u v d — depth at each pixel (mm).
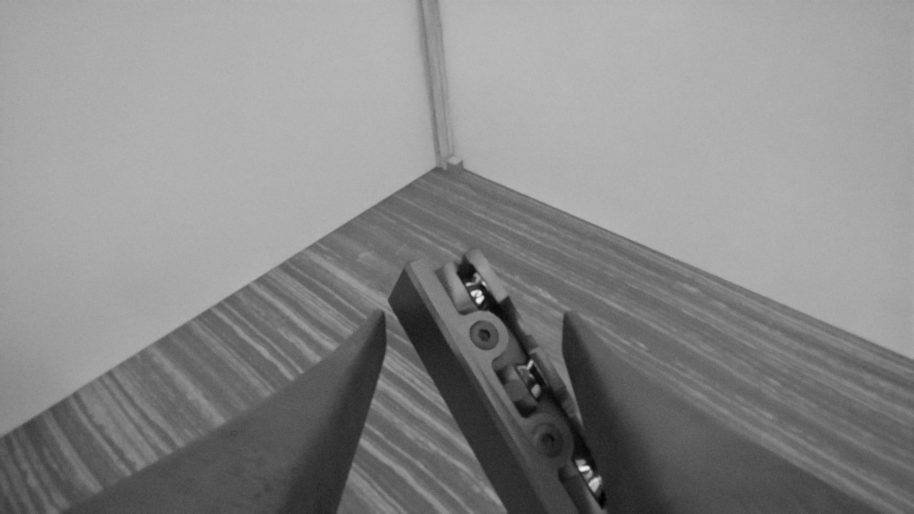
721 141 543
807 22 444
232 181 618
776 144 509
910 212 463
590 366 117
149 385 582
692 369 540
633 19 540
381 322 146
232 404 555
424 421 522
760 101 499
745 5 468
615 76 586
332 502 95
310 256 718
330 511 94
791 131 494
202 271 636
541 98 669
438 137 819
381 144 755
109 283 565
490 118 746
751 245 579
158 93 527
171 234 592
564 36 603
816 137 483
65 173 498
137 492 71
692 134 560
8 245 489
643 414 92
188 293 634
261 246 680
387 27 686
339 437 100
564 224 722
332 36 636
